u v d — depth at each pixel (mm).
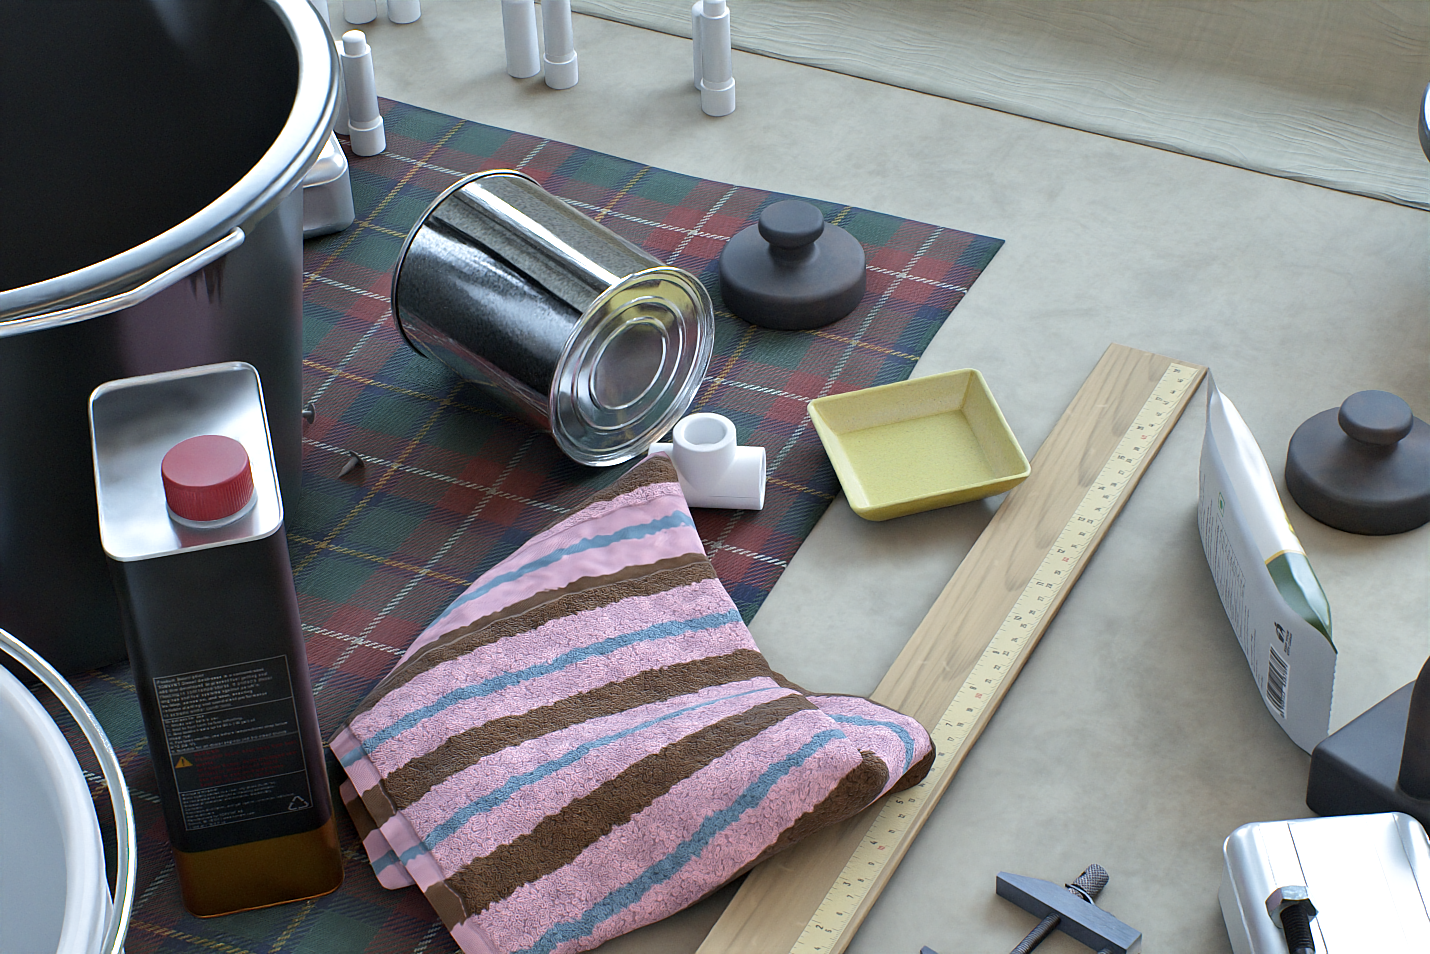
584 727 1181
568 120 1606
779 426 1385
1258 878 1091
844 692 1243
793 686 1234
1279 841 1105
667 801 1139
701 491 1322
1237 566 1223
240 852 1133
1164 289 1463
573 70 1628
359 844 1181
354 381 1424
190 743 1092
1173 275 1472
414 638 1277
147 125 1359
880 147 1574
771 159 1568
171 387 1110
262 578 1050
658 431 1378
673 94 1623
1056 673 1248
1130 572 1297
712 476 1316
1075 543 1300
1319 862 1095
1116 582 1292
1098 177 1544
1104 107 1595
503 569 1267
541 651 1218
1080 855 1165
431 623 1254
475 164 1572
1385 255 1480
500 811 1143
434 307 1356
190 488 1032
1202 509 1274
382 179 1563
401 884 1150
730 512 1337
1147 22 1646
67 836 797
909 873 1161
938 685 1227
